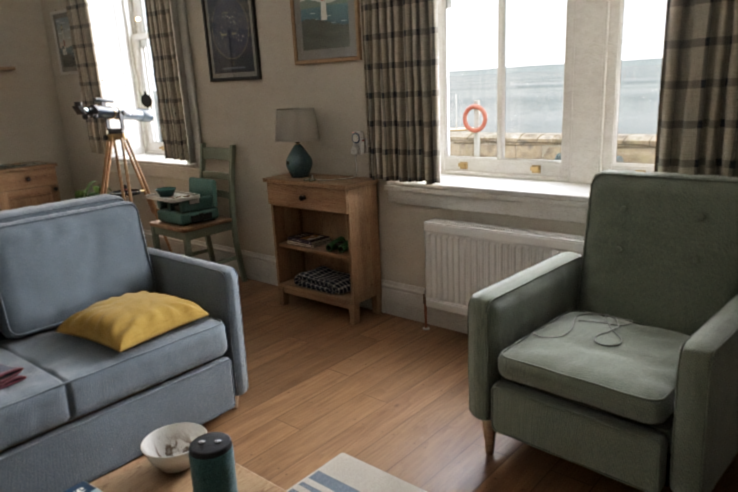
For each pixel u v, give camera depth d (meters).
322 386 2.797
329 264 3.816
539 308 2.278
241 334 2.535
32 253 2.329
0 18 5.277
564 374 1.903
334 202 3.341
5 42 5.324
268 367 3.012
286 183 3.531
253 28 3.821
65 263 2.415
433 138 3.037
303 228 3.897
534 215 2.894
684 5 2.279
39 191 5.250
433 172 3.128
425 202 3.279
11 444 1.906
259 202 4.185
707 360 1.614
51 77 5.624
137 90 5.320
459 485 2.082
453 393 2.680
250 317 3.673
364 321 3.524
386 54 3.132
